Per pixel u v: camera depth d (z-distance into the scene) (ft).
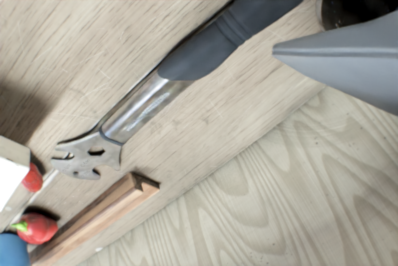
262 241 0.921
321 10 0.700
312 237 0.830
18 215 0.932
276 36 0.753
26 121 0.665
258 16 0.561
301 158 0.961
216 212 1.071
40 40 0.536
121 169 0.934
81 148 0.769
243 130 1.001
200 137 0.951
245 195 1.031
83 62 0.618
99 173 0.912
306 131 0.988
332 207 0.831
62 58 0.589
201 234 1.068
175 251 1.102
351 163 0.848
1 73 0.545
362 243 0.728
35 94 0.624
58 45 0.563
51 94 0.643
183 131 0.904
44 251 1.069
